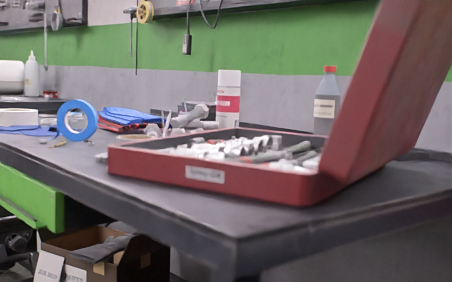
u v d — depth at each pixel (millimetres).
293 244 676
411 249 1394
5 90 3064
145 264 1738
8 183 1238
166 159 860
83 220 1071
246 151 1038
